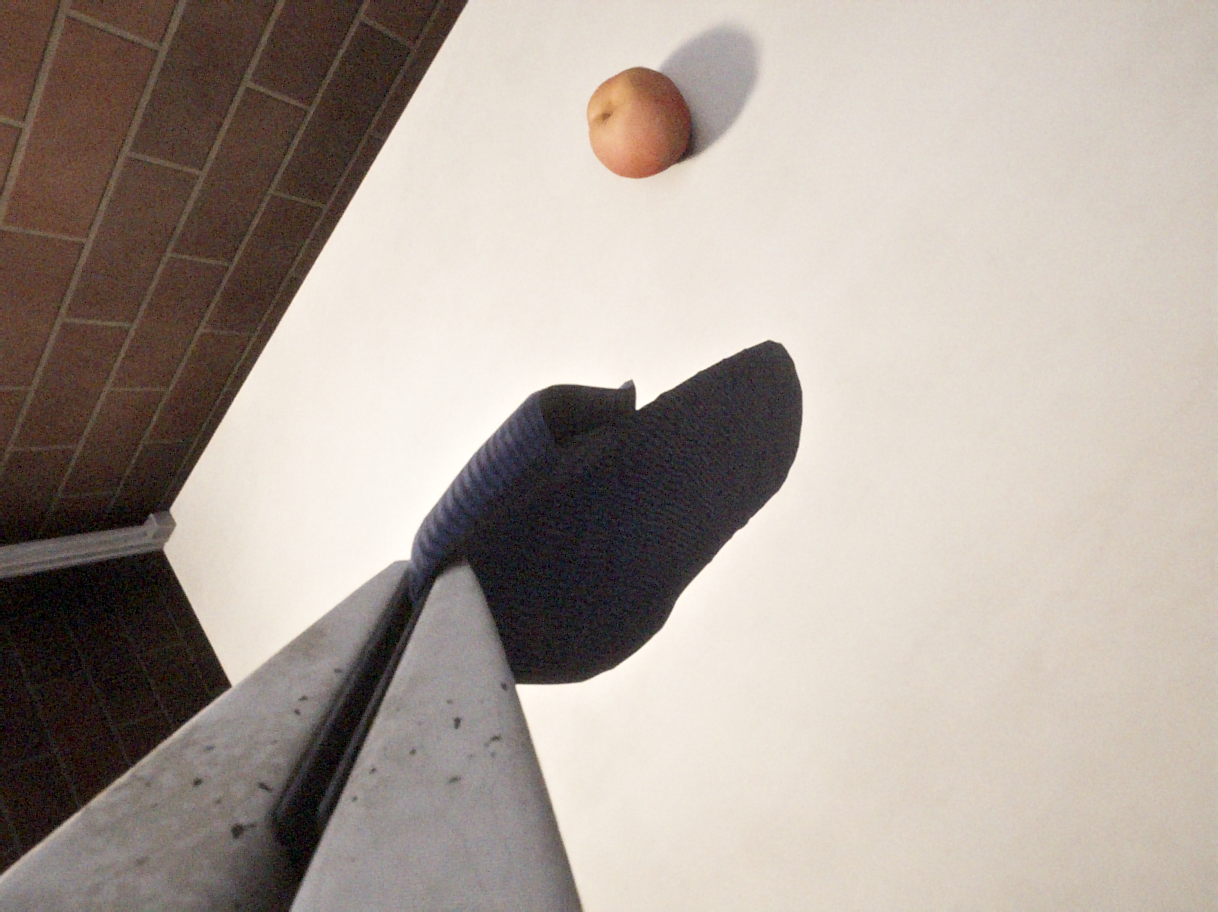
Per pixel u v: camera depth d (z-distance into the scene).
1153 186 0.414
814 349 0.523
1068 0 0.428
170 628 1.252
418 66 0.784
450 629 0.106
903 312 0.489
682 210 0.568
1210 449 0.410
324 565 0.839
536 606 0.159
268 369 0.865
